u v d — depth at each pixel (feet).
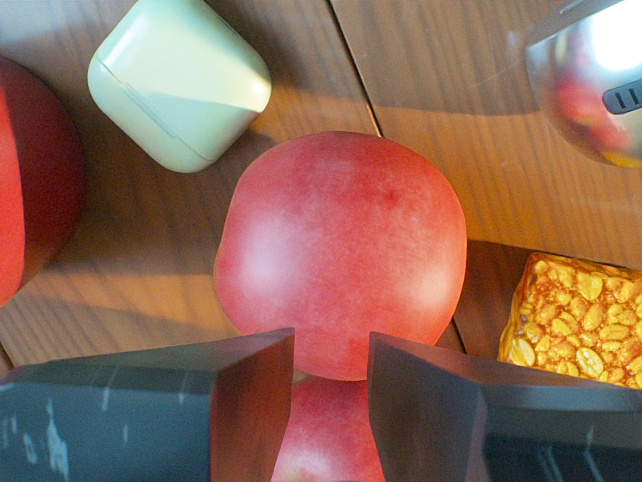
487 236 0.871
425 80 0.824
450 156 0.847
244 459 0.408
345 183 0.678
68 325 0.963
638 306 0.828
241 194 0.710
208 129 0.793
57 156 0.818
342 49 0.822
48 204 0.792
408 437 0.444
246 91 0.780
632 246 0.857
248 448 0.415
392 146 0.725
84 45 0.849
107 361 0.344
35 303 0.958
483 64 0.812
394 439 0.475
